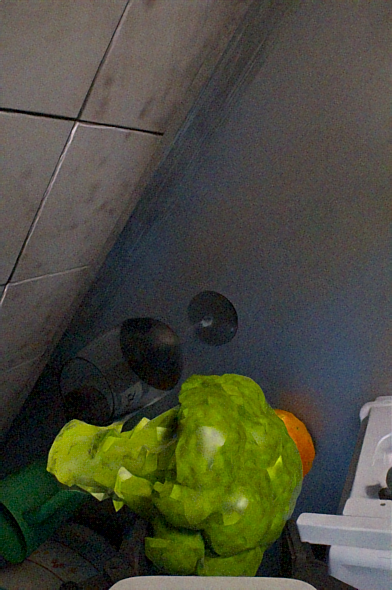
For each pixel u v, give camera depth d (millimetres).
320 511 573
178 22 364
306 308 513
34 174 373
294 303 519
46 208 419
